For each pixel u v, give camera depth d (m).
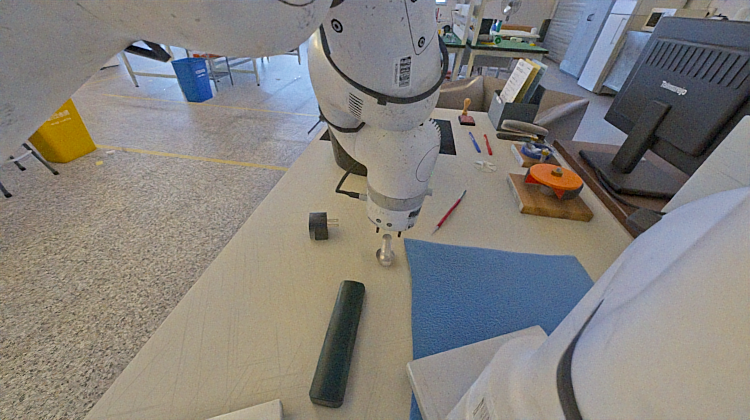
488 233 0.529
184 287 1.274
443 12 8.128
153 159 2.214
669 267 0.052
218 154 2.326
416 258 0.463
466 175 0.704
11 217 1.605
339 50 0.178
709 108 0.538
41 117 0.142
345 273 0.438
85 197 1.783
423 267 0.448
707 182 0.498
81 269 1.332
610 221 0.574
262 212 0.552
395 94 0.195
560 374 0.076
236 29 0.082
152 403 0.291
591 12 5.098
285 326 0.364
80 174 1.997
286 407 0.293
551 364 0.186
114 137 2.507
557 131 1.337
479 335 0.360
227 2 0.075
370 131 0.290
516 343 0.261
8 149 0.137
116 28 0.112
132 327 1.115
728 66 0.513
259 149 2.431
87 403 0.907
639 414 0.052
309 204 0.579
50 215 1.632
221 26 0.080
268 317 0.373
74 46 0.132
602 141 2.899
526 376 0.217
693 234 0.099
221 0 0.074
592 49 4.999
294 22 0.092
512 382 0.231
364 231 0.519
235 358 0.330
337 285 0.419
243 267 0.440
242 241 0.486
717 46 0.541
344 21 0.156
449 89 1.632
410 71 0.184
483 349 0.329
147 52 0.150
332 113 0.272
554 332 0.198
